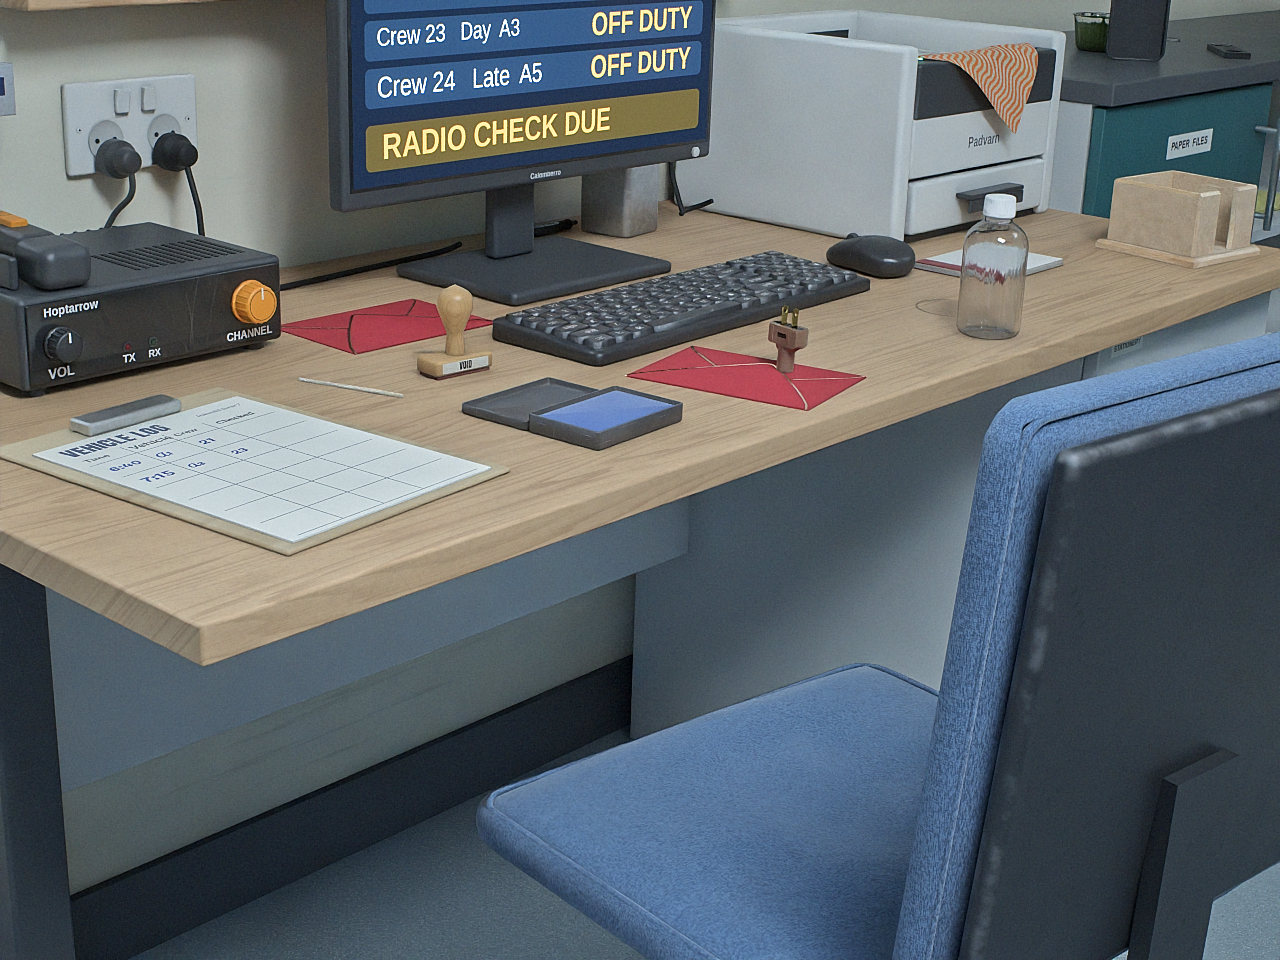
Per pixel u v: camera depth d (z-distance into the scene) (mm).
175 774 2047
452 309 1591
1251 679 1236
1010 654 1072
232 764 2105
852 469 2221
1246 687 1235
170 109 1823
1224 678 1209
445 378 1603
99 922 2002
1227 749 1250
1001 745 1084
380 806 2287
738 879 1359
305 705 2168
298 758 2180
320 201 2003
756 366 1669
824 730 1610
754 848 1393
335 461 1371
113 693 1795
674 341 1728
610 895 1365
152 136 1814
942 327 1834
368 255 2051
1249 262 2177
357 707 2232
